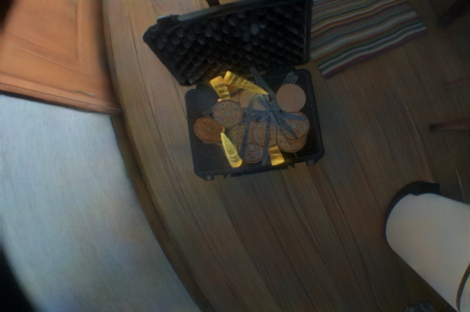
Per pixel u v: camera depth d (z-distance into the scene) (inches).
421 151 38.26
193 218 37.88
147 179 38.06
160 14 39.05
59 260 14.06
